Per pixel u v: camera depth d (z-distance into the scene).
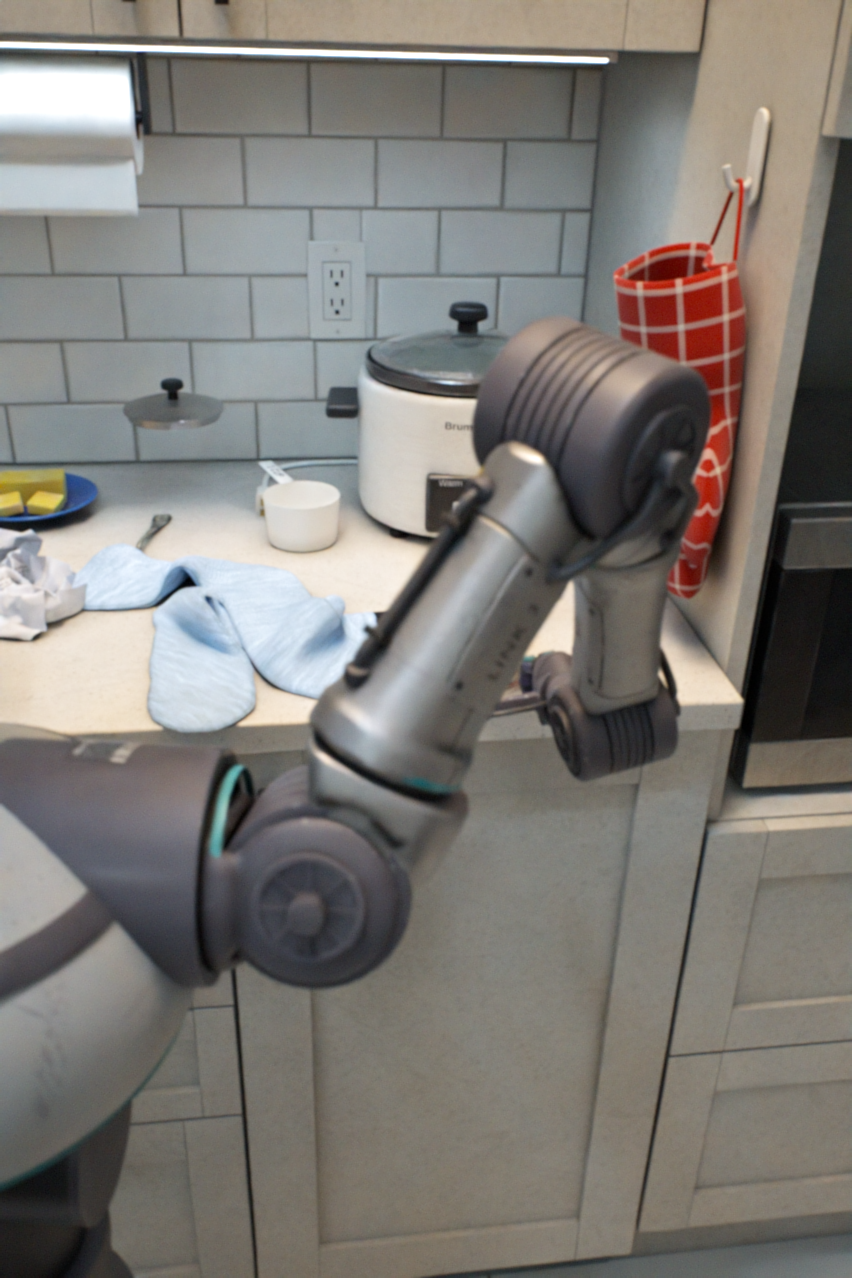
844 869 1.126
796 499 1.023
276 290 1.378
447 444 1.180
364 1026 1.154
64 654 1.016
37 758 0.517
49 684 0.969
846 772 1.127
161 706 0.928
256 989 1.101
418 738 0.493
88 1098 0.474
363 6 0.964
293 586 1.131
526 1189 1.311
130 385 1.410
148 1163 1.209
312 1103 1.186
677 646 1.059
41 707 0.937
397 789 0.498
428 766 0.495
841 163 1.381
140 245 1.334
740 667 1.020
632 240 1.235
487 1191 1.304
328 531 1.223
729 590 1.004
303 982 0.512
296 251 1.360
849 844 1.112
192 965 0.497
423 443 1.187
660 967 1.158
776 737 1.095
